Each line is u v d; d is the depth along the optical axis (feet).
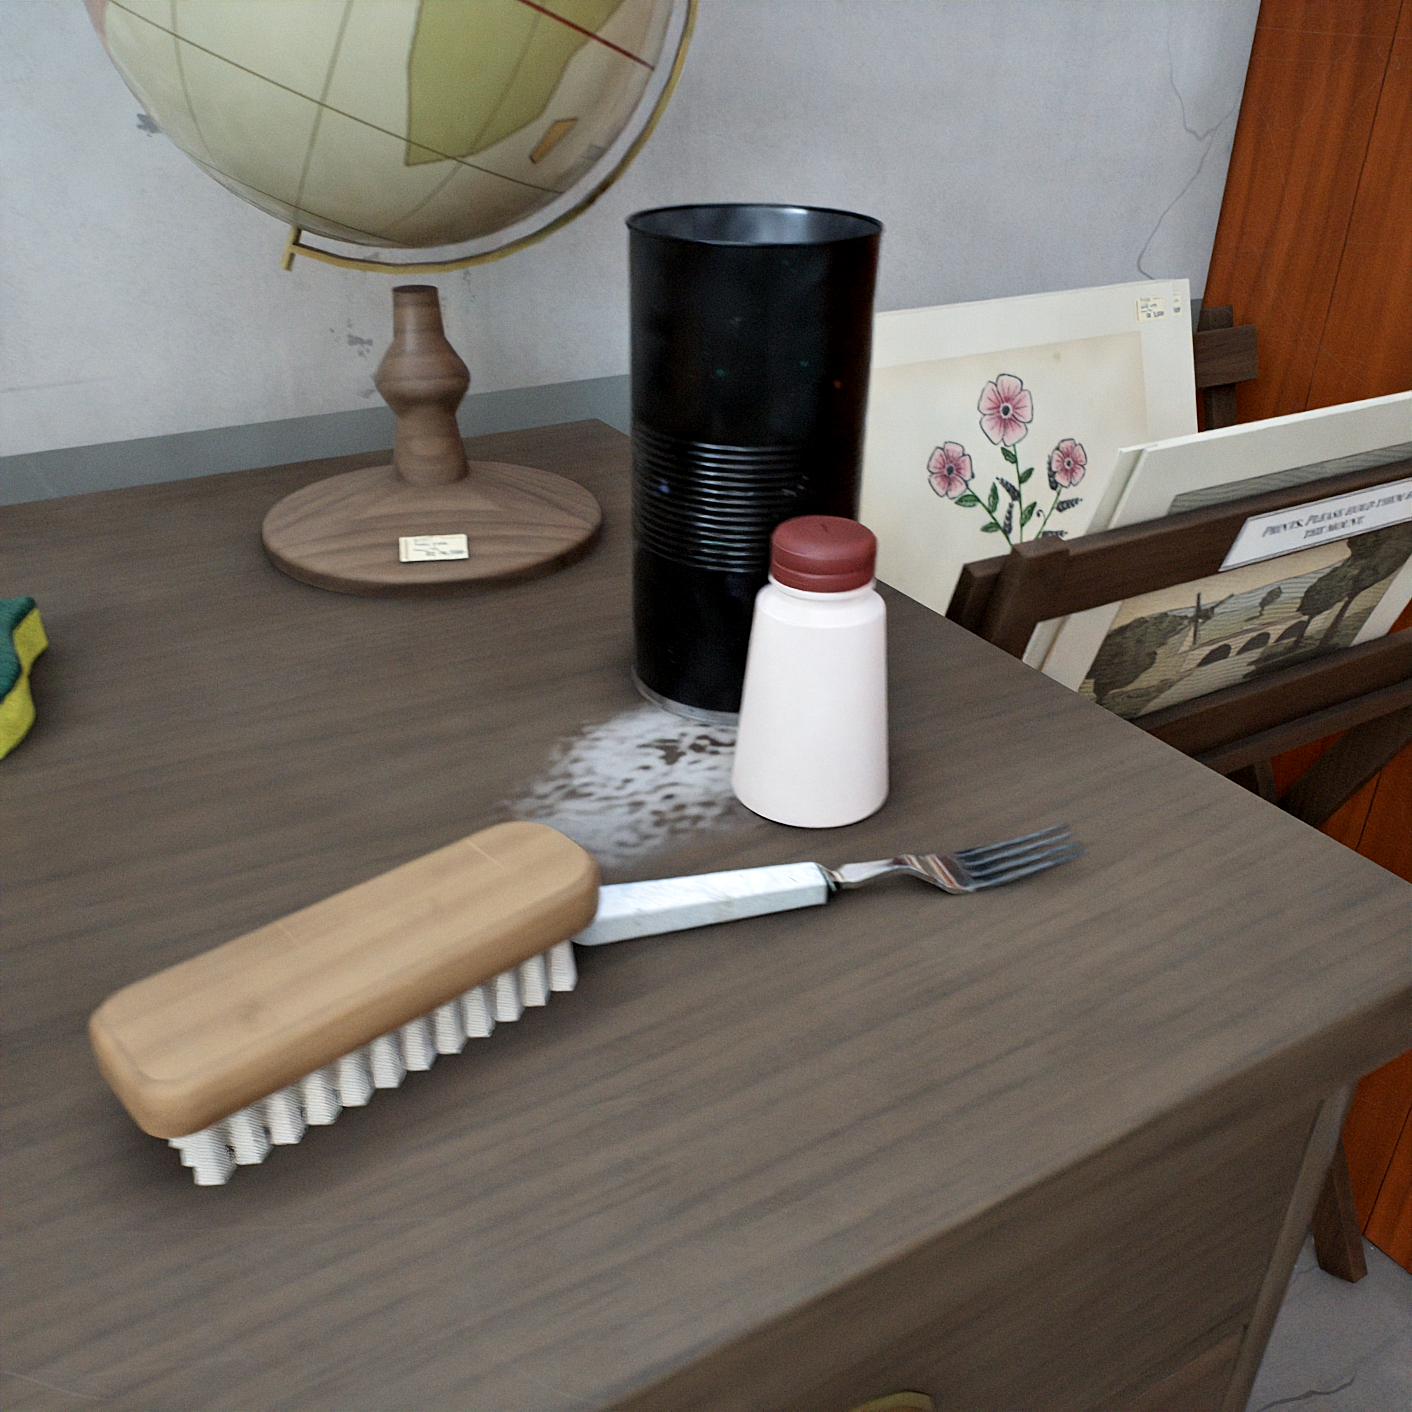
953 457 3.386
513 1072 1.253
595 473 2.815
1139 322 3.643
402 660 2.019
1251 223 4.026
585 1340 1.005
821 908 1.485
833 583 1.505
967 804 1.681
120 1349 0.993
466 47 1.744
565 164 2.013
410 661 2.016
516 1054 1.275
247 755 1.763
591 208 3.066
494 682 1.959
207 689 1.927
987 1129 1.199
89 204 2.545
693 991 1.359
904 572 3.356
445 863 1.329
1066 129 3.674
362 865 1.546
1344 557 2.978
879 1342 1.127
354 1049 1.164
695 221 1.809
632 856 1.569
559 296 3.118
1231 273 4.128
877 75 3.299
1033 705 1.919
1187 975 1.392
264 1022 1.121
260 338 2.812
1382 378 3.774
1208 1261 1.602
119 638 2.073
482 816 1.641
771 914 1.474
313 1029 1.128
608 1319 1.022
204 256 2.688
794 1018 1.325
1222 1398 1.858
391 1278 1.051
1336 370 3.892
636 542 1.831
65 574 2.294
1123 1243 1.453
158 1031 1.110
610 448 2.970
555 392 3.218
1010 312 3.419
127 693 1.912
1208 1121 1.276
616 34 1.881
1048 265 3.852
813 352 1.610
